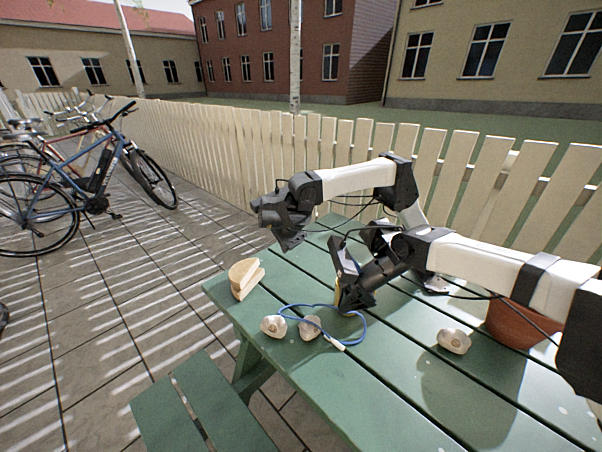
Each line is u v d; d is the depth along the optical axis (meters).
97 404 1.157
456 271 0.371
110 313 1.614
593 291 0.233
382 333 0.638
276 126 1.860
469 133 1.050
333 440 1.024
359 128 1.394
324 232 1.061
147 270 1.971
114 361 1.335
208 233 2.430
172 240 2.338
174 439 0.692
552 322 0.499
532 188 0.976
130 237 2.396
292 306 0.721
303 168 1.831
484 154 1.041
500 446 0.440
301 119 1.664
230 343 1.410
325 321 0.673
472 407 0.493
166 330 1.494
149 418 0.736
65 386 1.230
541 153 0.920
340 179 0.541
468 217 1.178
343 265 0.454
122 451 1.009
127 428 1.075
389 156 0.581
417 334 0.634
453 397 0.508
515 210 1.041
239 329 0.687
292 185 0.547
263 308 0.716
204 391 0.797
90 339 1.454
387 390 0.522
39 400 1.178
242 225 2.548
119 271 1.970
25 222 1.980
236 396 0.782
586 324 0.242
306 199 0.531
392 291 0.762
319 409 0.500
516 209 1.037
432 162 1.195
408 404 0.500
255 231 2.441
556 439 0.447
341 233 1.058
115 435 1.054
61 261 2.097
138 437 1.048
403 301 0.727
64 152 5.430
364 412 0.489
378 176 0.561
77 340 1.448
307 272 0.849
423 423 0.472
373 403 0.502
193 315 1.586
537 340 0.555
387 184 0.572
